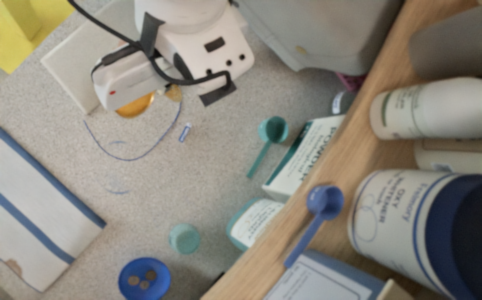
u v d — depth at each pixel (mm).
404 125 293
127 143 694
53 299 642
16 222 661
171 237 627
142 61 357
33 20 1504
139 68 356
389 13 498
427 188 242
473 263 205
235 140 698
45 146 690
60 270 646
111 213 673
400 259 250
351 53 488
